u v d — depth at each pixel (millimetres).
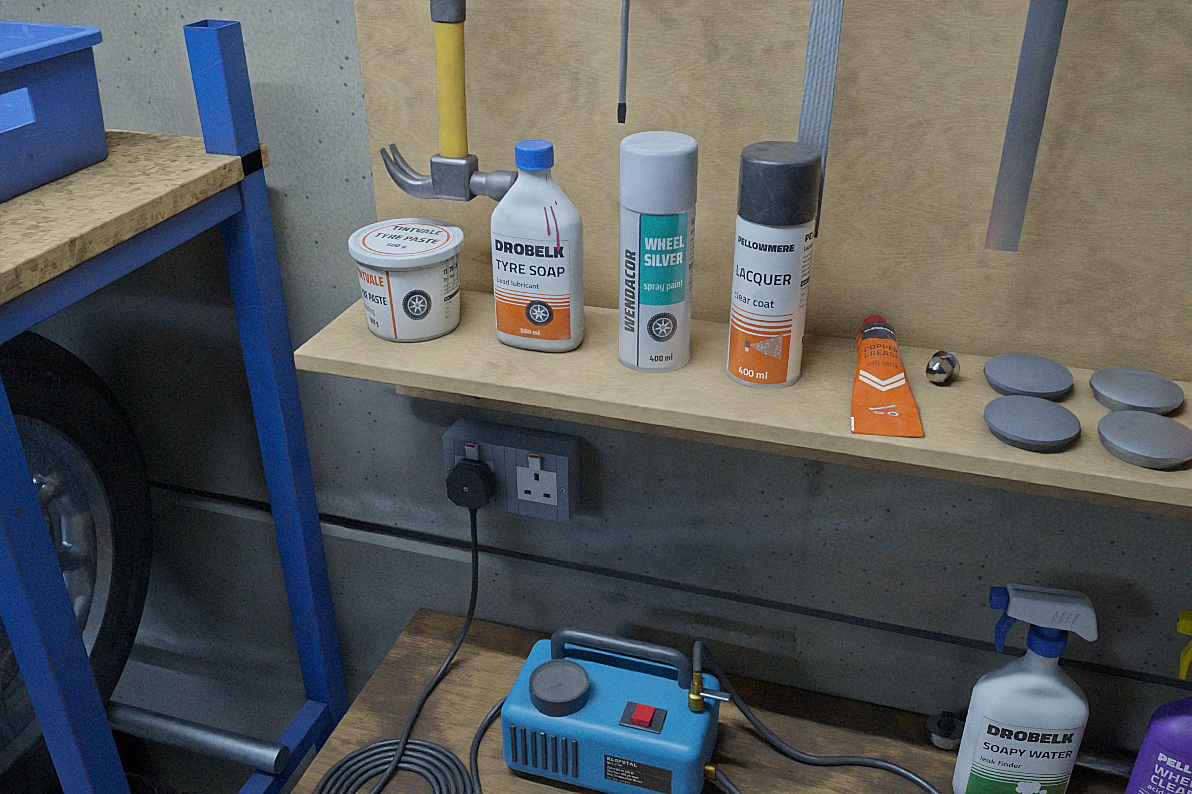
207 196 1011
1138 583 1058
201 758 1699
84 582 1282
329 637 1374
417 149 1053
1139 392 879
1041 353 958
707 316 1042
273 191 1152
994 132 883
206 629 1541
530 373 949
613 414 912
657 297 914
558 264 937
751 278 880
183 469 1398
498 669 1277
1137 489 800
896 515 1105
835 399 905
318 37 1051
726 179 971
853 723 1199
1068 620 974
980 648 1165
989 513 1071
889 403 885
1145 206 875
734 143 954
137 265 941
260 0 1051
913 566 1128
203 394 1324
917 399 904
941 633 1162
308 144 1111
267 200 1105
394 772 1143
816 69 855
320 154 1112
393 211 1094
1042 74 813
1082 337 940
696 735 1056
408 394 1200
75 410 1198
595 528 1234
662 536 1210
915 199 928
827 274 985
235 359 1281
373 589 1396
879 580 1149
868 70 890
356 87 1063
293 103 1094
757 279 877
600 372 950
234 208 1062
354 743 1178
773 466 1122
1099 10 819
